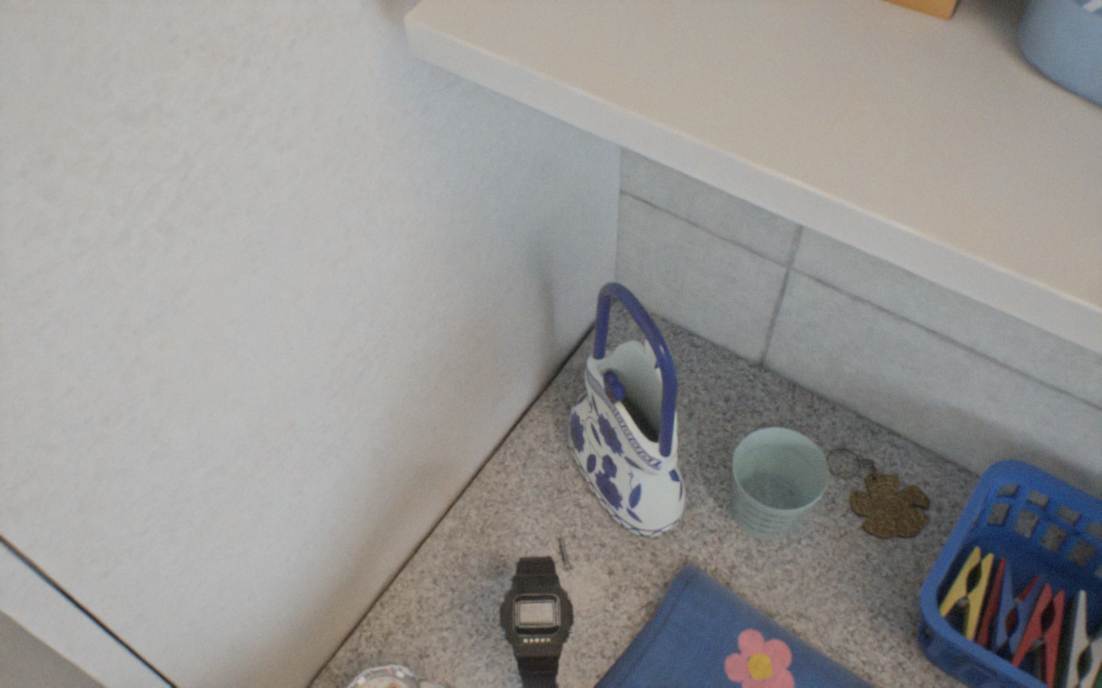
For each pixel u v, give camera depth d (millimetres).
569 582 683
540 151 582
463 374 638
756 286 714
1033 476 635
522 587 575
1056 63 330
